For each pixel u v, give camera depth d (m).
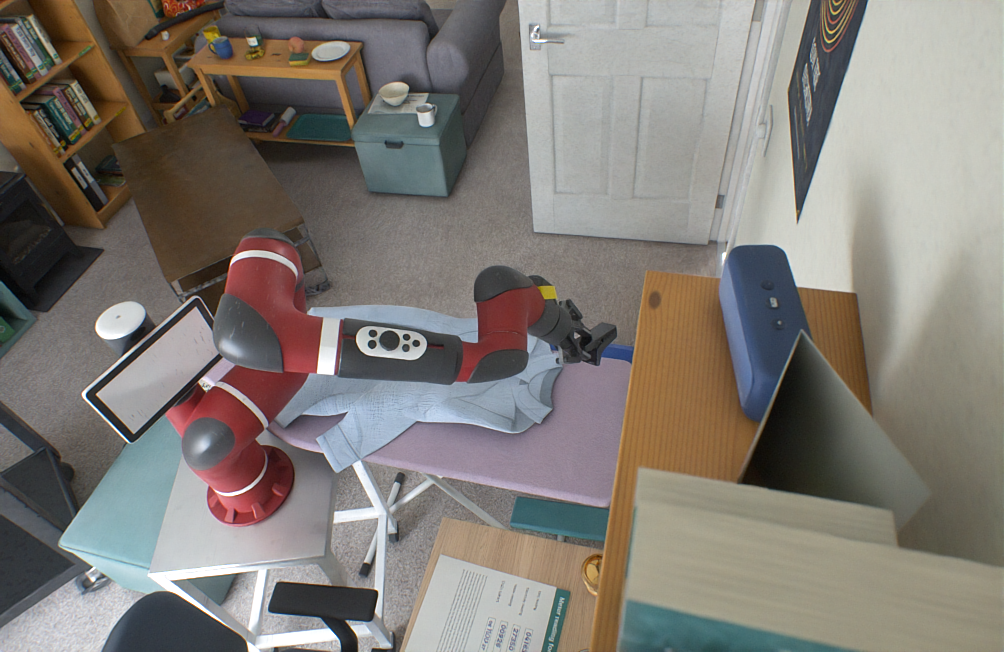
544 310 1.175
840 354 0.634
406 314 1.688
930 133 0.539
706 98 2.529
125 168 3.157
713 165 2.739
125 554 1.886
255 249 1.007
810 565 0.269
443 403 1.490
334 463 1.455
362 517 2.109
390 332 0.997
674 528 0.284
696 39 2.368
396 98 3.307
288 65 3.284
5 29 2.969
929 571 0.263
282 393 1.335
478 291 1.114
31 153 3.263
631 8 2.336
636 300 2.879
